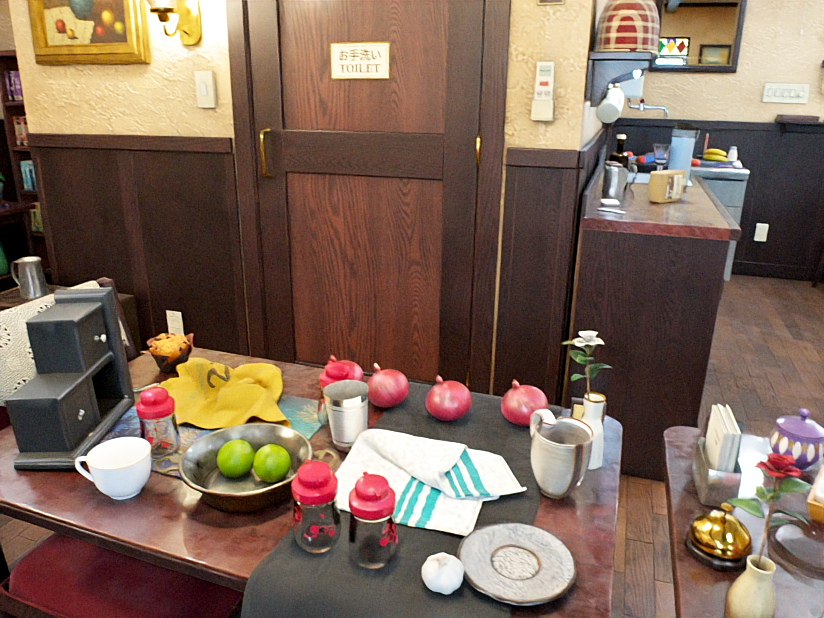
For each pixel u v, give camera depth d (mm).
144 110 2269
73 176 2465
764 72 4040
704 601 745
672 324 1902
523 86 1816
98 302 1117
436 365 2203
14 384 1167
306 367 1380
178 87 2193
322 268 2235
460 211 1992
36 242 4014
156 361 1336
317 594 752
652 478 2076
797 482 659
